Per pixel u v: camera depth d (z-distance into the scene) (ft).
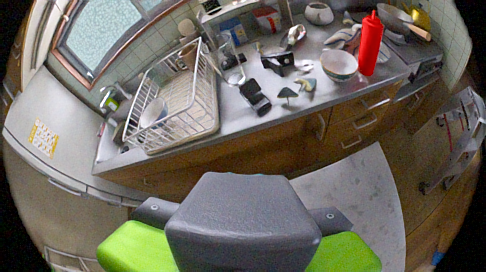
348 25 1.425
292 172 3.287
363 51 0.856
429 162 1.552
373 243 0.558
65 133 1.651
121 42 2.000
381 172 0.845
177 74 2.054
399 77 0.869
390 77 0.889
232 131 1.232
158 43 2.050
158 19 1.644
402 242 0.373
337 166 1.057
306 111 1.122
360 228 0.702
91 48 1.775
